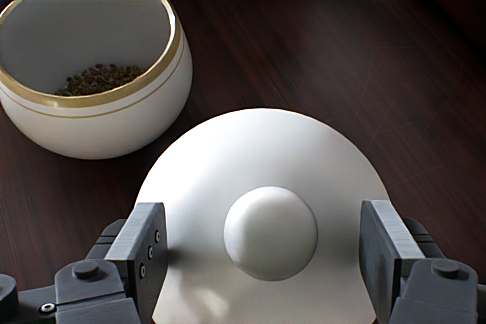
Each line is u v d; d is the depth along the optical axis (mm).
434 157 274
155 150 275
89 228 250
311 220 122
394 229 124
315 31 325
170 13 241
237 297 146
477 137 282
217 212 149
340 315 153
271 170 153
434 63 311
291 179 152
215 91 298
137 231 127
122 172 267
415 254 112
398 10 337
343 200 154
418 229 134
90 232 248
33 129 227
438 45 320
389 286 115
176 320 156
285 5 338
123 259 113
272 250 118
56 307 103
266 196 122
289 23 329
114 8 277
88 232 248
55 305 94
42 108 216
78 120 218
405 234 122
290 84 301
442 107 293
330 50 316
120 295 97
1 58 241
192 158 161
